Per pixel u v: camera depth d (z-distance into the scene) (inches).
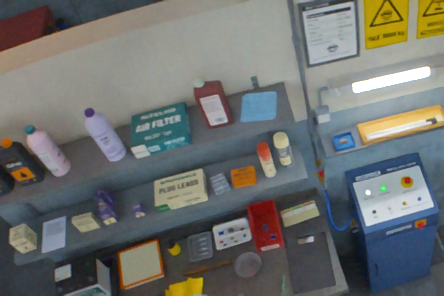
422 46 85.58
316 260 102.34
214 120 73.44
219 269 100.67
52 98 65.97
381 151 107.37
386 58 85.14
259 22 69.97
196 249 102.03
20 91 62.54
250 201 105.68
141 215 83.83
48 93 64.98
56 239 81.17
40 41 62.41
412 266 126.26
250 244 104.02
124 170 71.28
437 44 86.37
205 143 73.34
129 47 64.80
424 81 93.42
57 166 67.72
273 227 106.21
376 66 85.94
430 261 127.63
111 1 163.52
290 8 67.98
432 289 136.89
